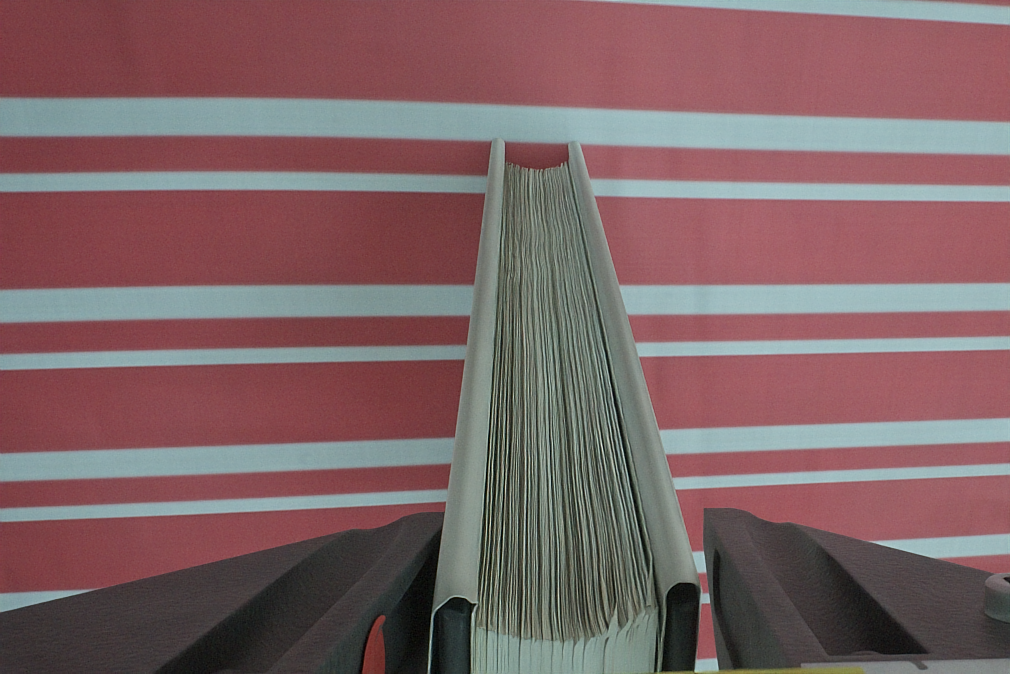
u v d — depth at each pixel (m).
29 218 0.258
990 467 0.369
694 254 0.303
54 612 0.073
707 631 0.380
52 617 0.072
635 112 0.278
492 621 0.094
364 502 0.322
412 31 0.256
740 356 0.324
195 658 0.068
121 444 0.295
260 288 0.281
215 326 0.284
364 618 0.075
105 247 0.266
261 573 0.087
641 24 0.267
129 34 0.242
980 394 0.351
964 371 0.345
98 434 0.292
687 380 0.324
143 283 0.273
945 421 0.354
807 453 0.349
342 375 0.299
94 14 0.238
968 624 0.074
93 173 0.256
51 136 0.250
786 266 0.311
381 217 0.278
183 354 0.286
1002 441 0.364
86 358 0.280
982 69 0.293
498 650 0.094
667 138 0.284
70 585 0.314
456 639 0.089
